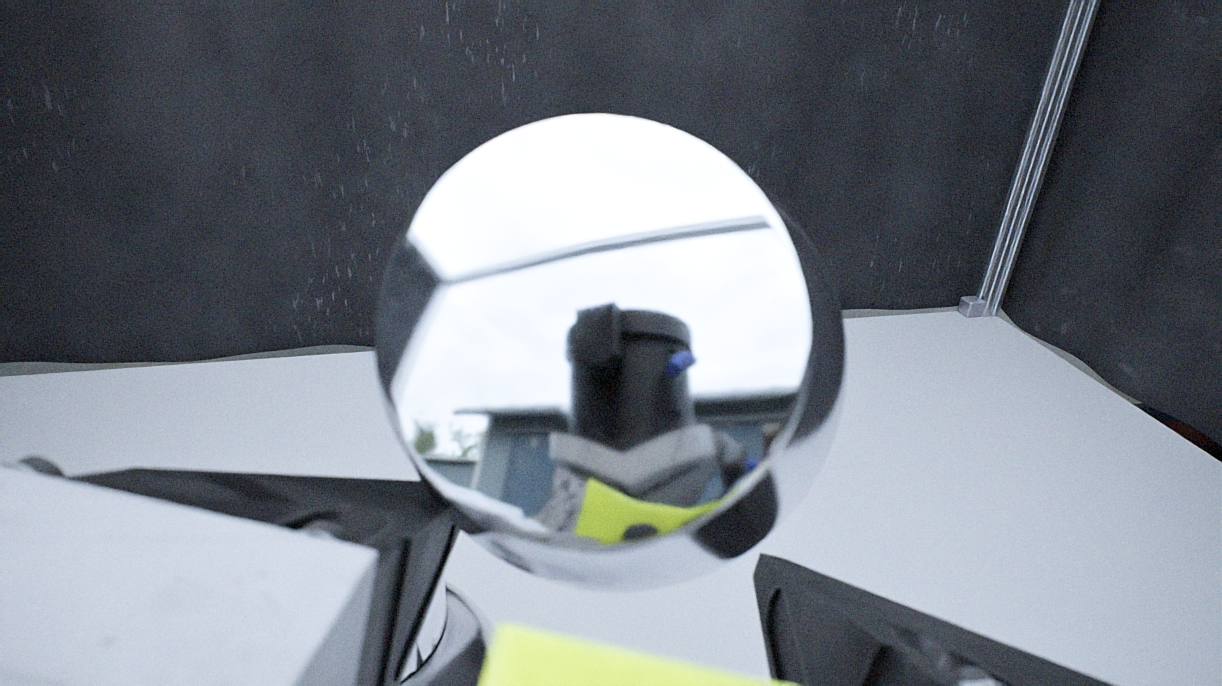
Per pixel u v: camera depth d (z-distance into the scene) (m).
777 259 0.064
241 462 0.511
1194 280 0.588
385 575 0.067
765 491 0.090
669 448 0.063
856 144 0.695
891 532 0.480
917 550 0.466
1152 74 0.608
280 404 0.577
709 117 0.637
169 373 0.609
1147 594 0.442
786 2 0.604
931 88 0.683
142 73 0.521
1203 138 0.578
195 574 0.053
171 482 0.075
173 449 0.520
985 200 0.751
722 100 0.631
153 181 0.555
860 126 0.687
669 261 0.064
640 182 0.065
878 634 0.082
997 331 0.756
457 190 0.066
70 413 0.552
